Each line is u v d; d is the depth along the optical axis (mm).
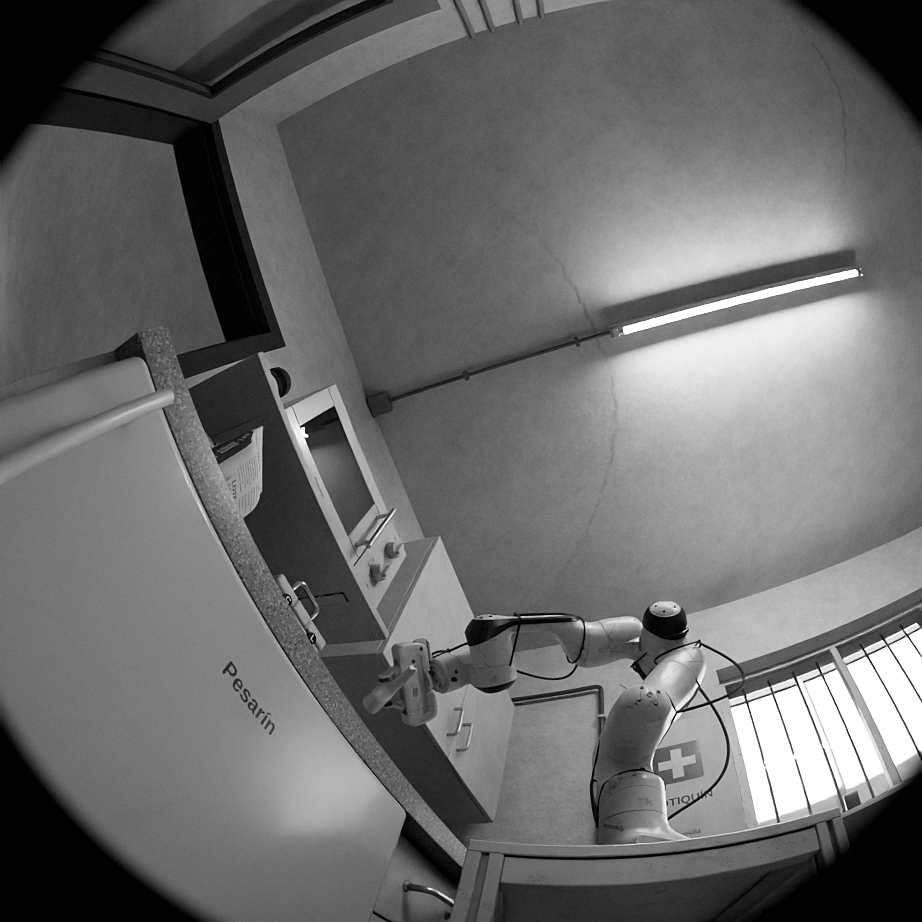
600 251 1824
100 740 182
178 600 290
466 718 1445
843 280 1631
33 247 2586
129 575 255
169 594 283
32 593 178
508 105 1676
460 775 1266
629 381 1971
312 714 380
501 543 2309
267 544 939
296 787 319
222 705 290
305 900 253
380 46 1481
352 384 2073
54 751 147
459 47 1605
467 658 1076
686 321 1848
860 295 1630
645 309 1866
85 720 179
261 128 1700
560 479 2158
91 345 2737
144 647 246
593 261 1842
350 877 314
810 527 2012
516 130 1711
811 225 1591
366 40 1399
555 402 2054
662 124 1592
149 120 1132
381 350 2109
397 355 2104
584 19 1468
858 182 1455
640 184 1701
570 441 2096
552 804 1493
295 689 373
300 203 1947
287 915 226
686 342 1875
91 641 208
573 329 1945
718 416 1944
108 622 226
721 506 2066
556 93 1625
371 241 1960
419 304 2018
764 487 1999
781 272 1694
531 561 2313
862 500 1914
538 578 2338
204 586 319
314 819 318
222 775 258
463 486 2247
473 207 1850
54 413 222
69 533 217
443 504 2294
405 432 2212
